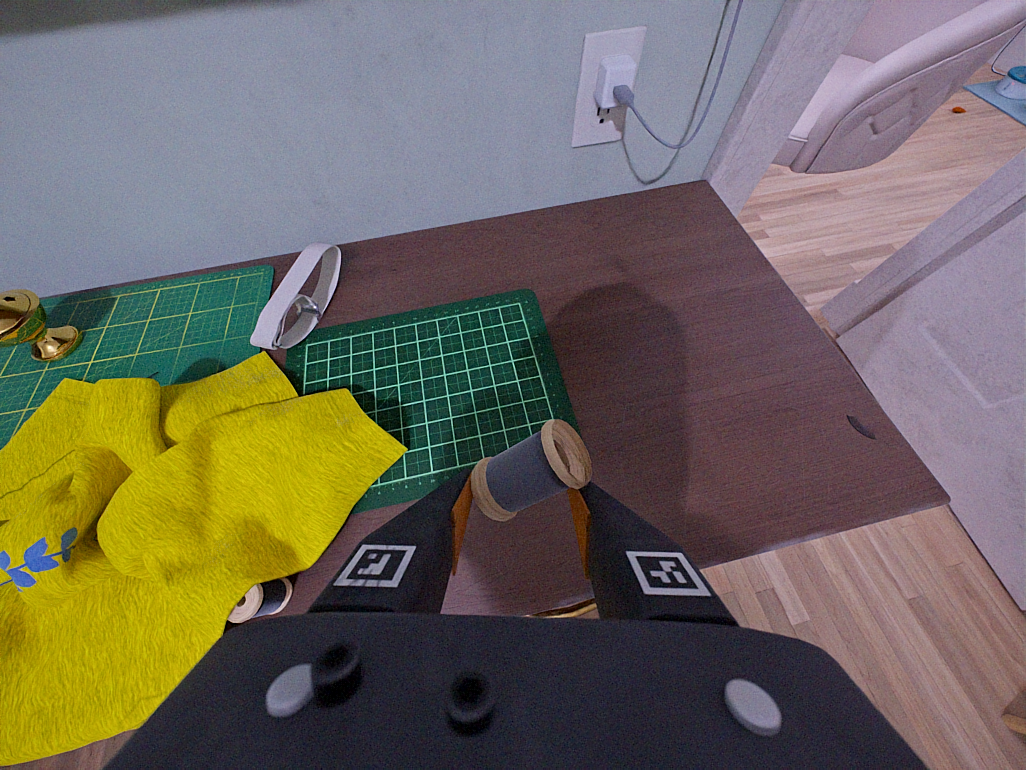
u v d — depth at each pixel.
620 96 0.366
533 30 0.349
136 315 0.429
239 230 0.463
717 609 0.066
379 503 0.319
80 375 0.392
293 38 0.317
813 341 0.386
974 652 0.922
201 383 0.356
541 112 0.417
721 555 0.294
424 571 0.080
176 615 0.281
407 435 0.348
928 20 0.733
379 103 0.374
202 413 0.322
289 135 0.382
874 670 0.911
